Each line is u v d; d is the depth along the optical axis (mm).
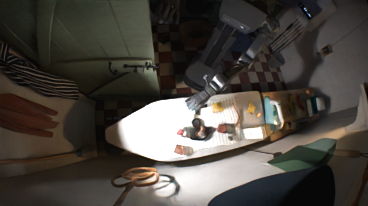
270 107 813
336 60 885
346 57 692
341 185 97
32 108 425
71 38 409
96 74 804
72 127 964
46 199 189
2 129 184
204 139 726
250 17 589
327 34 922
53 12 236
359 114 231
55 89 639
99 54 573
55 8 230
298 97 1093
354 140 203
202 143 734
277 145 777
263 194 118
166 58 1839
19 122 297
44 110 532
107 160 1097
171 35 1968
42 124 483
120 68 703
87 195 342
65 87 736
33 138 446
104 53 571
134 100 1579
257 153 752
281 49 1944
